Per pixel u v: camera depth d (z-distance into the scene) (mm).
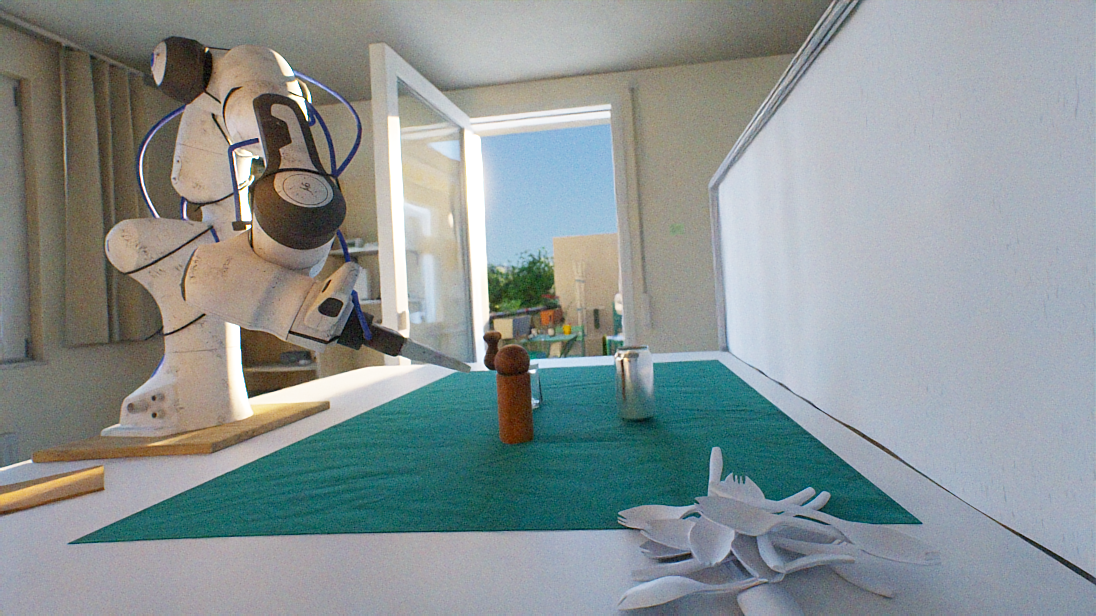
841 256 714
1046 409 370
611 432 757
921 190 502
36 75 2189
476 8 2114
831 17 635
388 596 363
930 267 494
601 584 361
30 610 385
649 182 2780
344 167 660
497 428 820
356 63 2527
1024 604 318
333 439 809
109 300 2291
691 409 872
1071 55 334
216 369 910
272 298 595
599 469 598
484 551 419
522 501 516
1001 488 416
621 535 433
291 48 2350
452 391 1192
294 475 642
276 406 1047
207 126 864
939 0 458
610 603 338
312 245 616
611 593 350
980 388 431
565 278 7184
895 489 494
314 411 1022
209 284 567
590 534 438
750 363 1331
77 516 563
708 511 380
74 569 442
